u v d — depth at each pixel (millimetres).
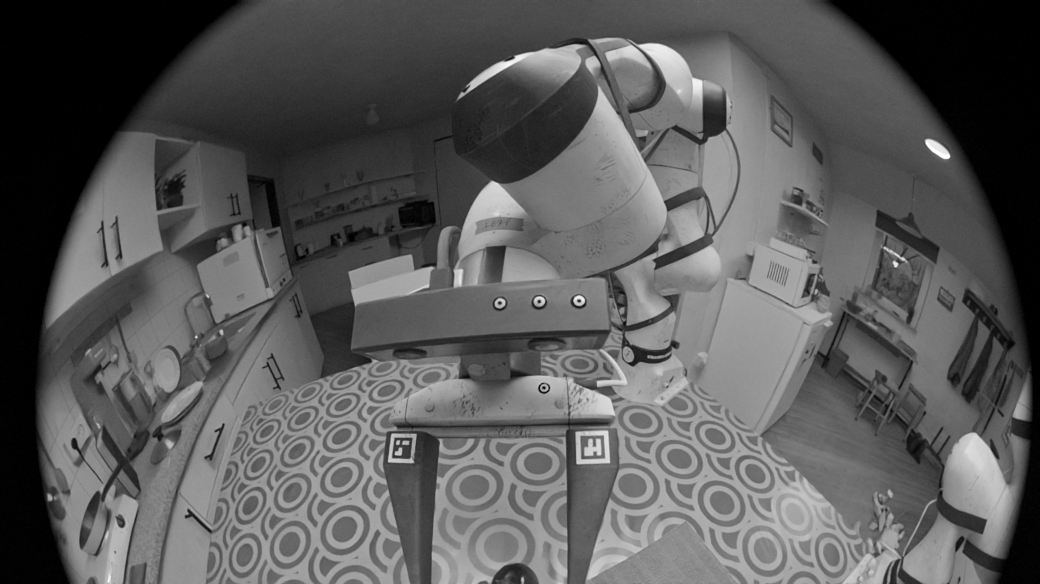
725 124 273
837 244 1868
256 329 1044
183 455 431
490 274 180
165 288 676
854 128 627
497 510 507
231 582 317
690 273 502
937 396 1091
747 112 823
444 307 129
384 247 3412
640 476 555
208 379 700
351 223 3398
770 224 1400
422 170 3241
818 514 431
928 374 1187
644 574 404
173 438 440
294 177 2533
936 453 1083
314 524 456
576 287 125
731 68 625
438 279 143
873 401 1889
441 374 826
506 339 129
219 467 614
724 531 446
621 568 416
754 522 450
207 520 471
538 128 112
